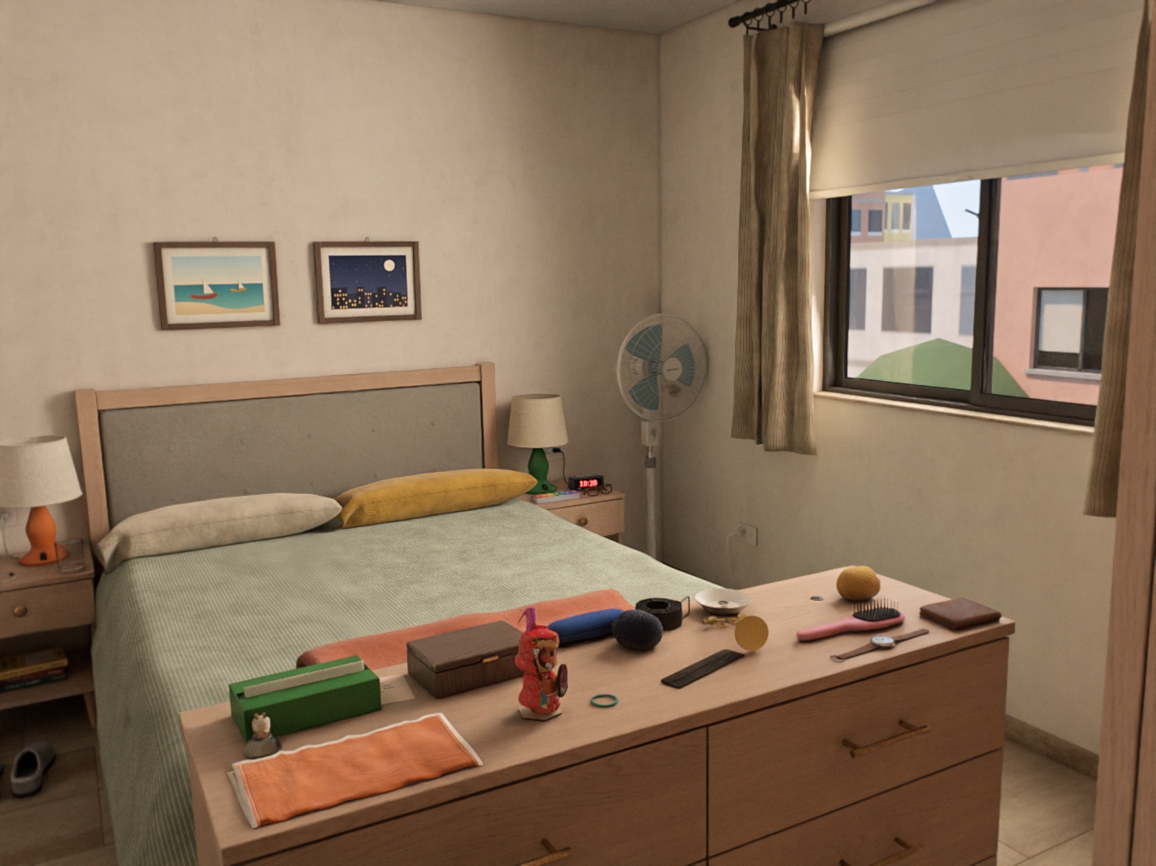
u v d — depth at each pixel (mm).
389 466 3668
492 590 2531
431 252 3712
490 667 1499
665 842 1403
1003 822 2421
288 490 3495
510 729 1355
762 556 3790
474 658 1482
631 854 1375
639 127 4083
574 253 4012
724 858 1464
